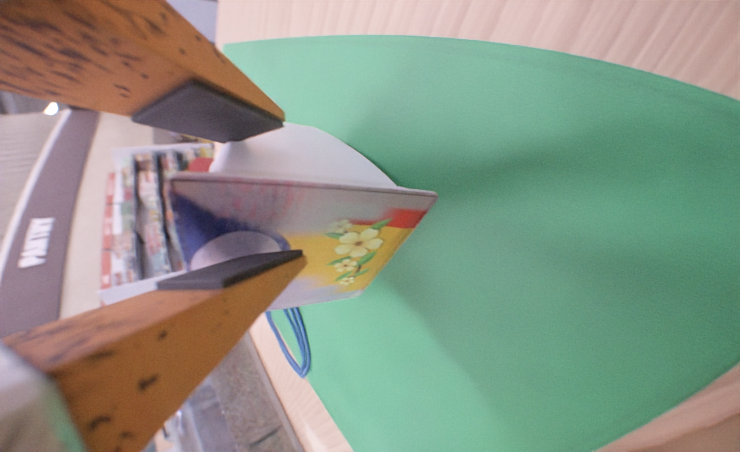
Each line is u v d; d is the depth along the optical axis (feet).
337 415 0.683
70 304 6.851
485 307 0.263
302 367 0.769
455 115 0.247
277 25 0.535
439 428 0.354
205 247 0.211
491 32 0.211
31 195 8.859
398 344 0.393
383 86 0.312
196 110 0.164
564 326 0.201
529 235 0.215
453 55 0.232
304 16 0.443
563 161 0.182
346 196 0.227
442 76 0.247
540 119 0.188
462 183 0.258
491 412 0.275
